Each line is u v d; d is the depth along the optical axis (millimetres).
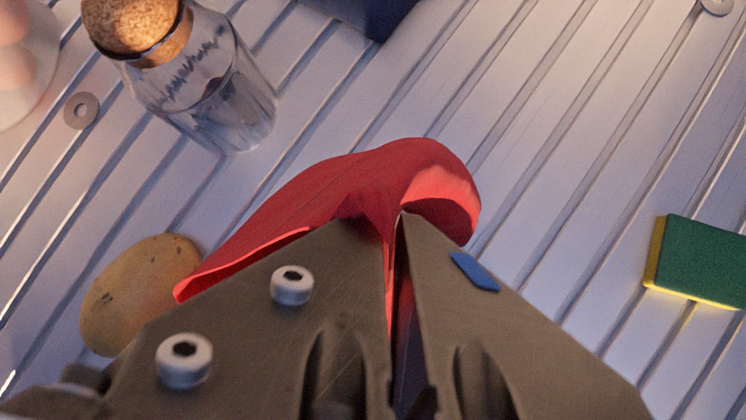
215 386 55
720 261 363
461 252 96
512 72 415
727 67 405
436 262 91
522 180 415
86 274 423
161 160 422
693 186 394
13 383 414
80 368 52
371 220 94
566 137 405
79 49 441
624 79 409
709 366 382
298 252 85
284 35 430
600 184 399
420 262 90
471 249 410
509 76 414
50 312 411
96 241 416
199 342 57
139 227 415
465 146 409
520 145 406
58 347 406
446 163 146
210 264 167
